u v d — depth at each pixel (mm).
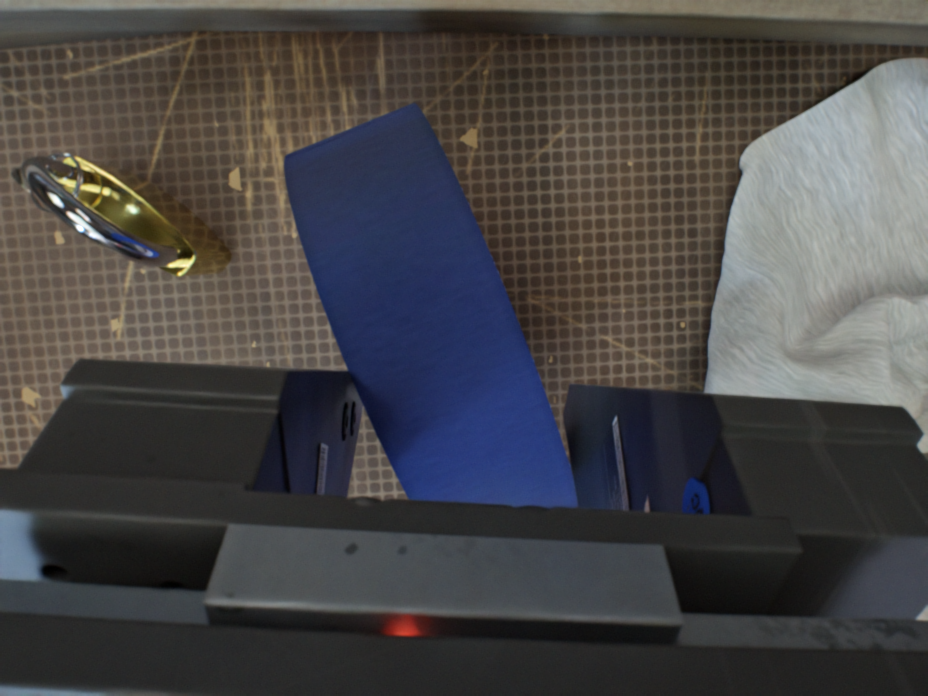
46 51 243
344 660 53
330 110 251
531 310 264
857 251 258
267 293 258
